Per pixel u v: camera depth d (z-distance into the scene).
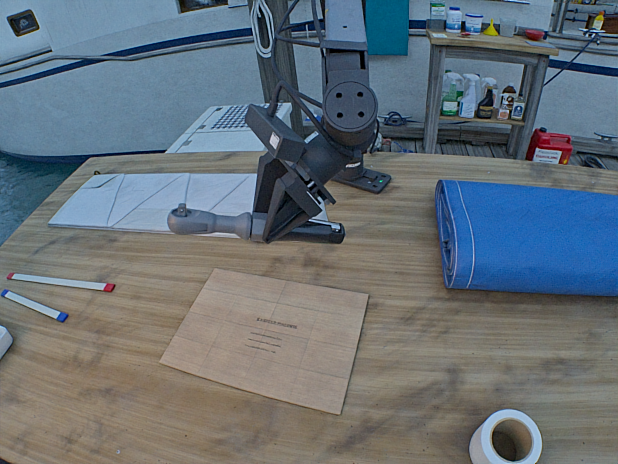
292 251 0.676
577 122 2.386
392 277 0.603
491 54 1.723
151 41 2.646
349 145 0.406
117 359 0.529
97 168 1.056
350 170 0.797
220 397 0.472
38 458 0.403
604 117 2.281
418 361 0.482
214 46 2.603
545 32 2.004
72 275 0.689
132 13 2.480
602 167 2.036
